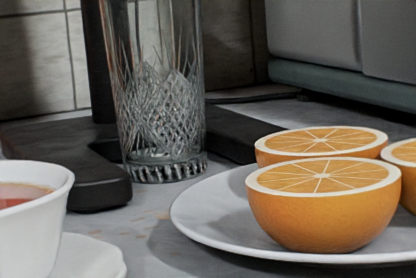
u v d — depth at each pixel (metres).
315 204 0.421
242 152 0.650
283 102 0.911
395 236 0.468
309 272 0.450
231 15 1.011
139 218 0.562
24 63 0.933
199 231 0.464
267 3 0.908
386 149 0.496
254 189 0.440
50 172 0.442
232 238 0.472
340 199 0.420
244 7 1.015
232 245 0.432
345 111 0.841
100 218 0.569
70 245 0.469
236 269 0.462
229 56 1.017
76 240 0.470
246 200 0.542
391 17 0.718
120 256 0.434
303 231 0.428
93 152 0.649
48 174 0.443
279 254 0.416
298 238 0.432
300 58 0.868
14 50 0.927
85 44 0.748
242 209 0.528
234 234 0.482
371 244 0.459
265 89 0.997
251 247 0.448
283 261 0.435
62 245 0.471
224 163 0.683
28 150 0.673
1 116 0.932
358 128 0.554
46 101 0.947
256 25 1.024
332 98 0.911
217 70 1.014
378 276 0.438
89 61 0.746
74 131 0.730
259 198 0.437
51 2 0.933
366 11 0.749
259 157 0.523
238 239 0.472
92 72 0.747
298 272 0.451
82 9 0.740
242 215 0.519
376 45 0.743
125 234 0.533
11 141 0.712
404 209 0.511
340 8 0.784
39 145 0.688
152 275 0.463
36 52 0.936
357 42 0.771
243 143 0.647
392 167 0.458
